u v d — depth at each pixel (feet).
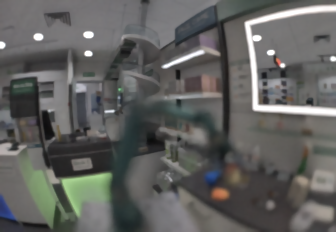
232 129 3.096
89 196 3.365
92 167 3.492
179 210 1.471
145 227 1.015
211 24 3.051
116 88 14.716
